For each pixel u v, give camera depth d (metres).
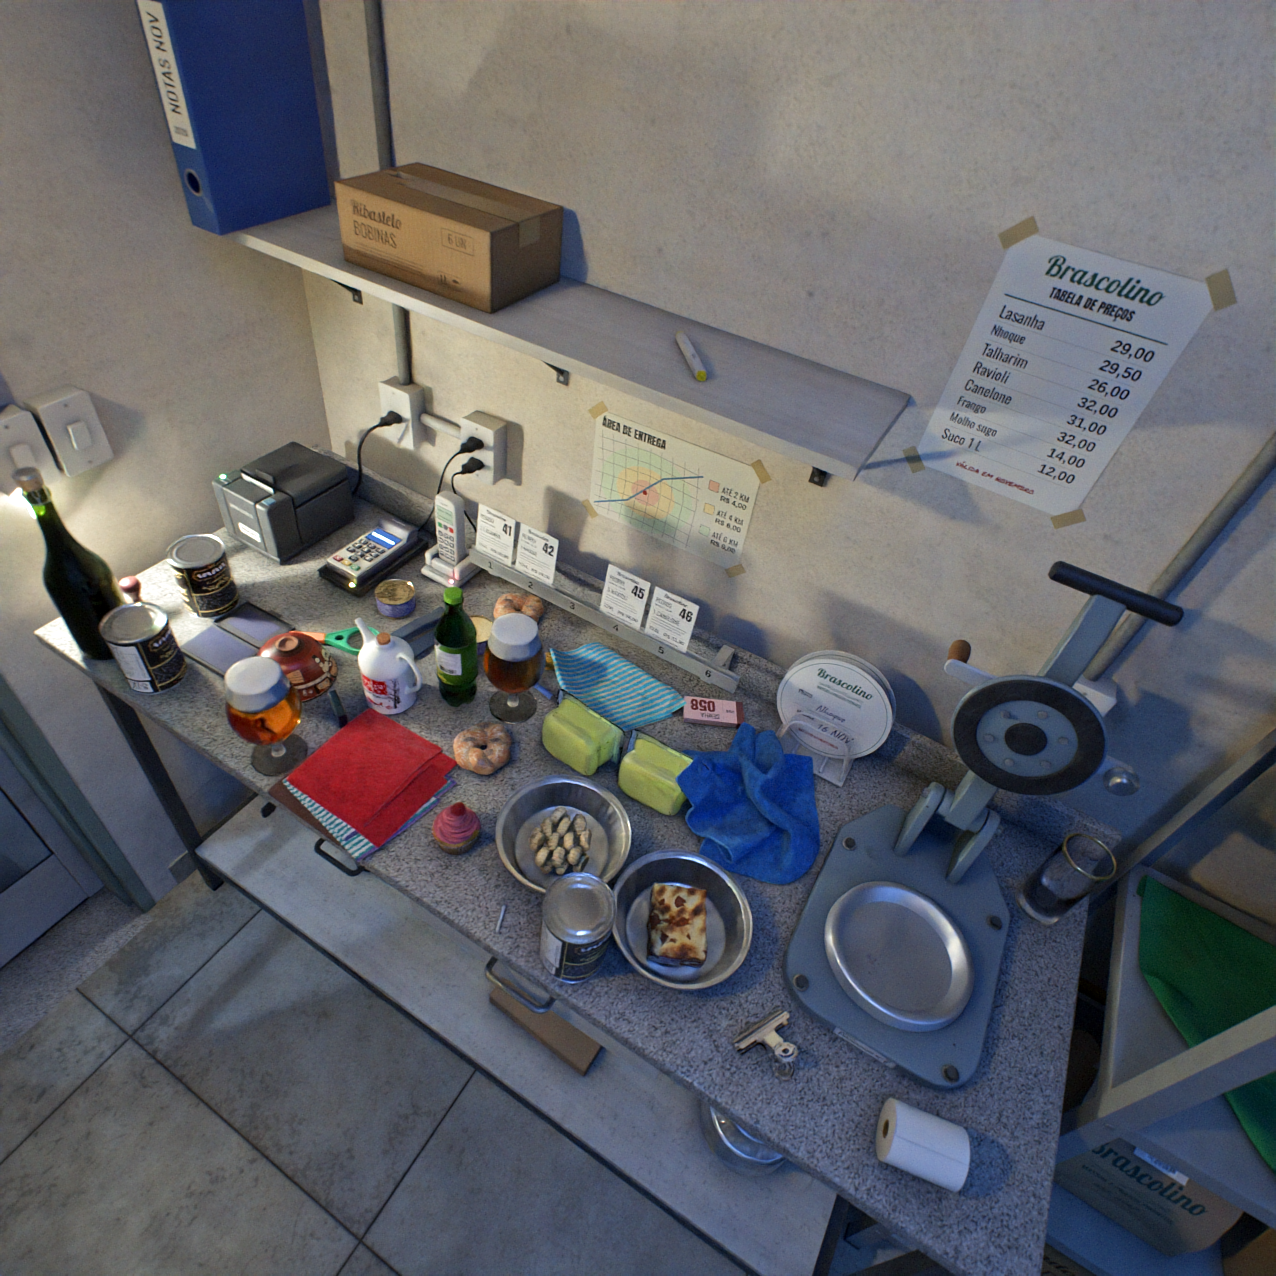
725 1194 1.382
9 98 0.950
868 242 0.907
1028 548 1.016
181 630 1.270
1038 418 0.919
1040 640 1.081
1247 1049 0.703
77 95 1.009
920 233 0.875
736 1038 0.905
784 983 0.963
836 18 0.803
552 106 1.009
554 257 1.082
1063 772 0.871
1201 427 0.841
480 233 0.947
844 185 0.887
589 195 1.052
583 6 0.922
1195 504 0.886
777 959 0.984
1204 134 0.711
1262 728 0.992
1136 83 0.716
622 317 1.053
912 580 1.132
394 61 1.089
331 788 1.064
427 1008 1.549
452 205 1.000
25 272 1.045
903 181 0.855
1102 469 0.915
